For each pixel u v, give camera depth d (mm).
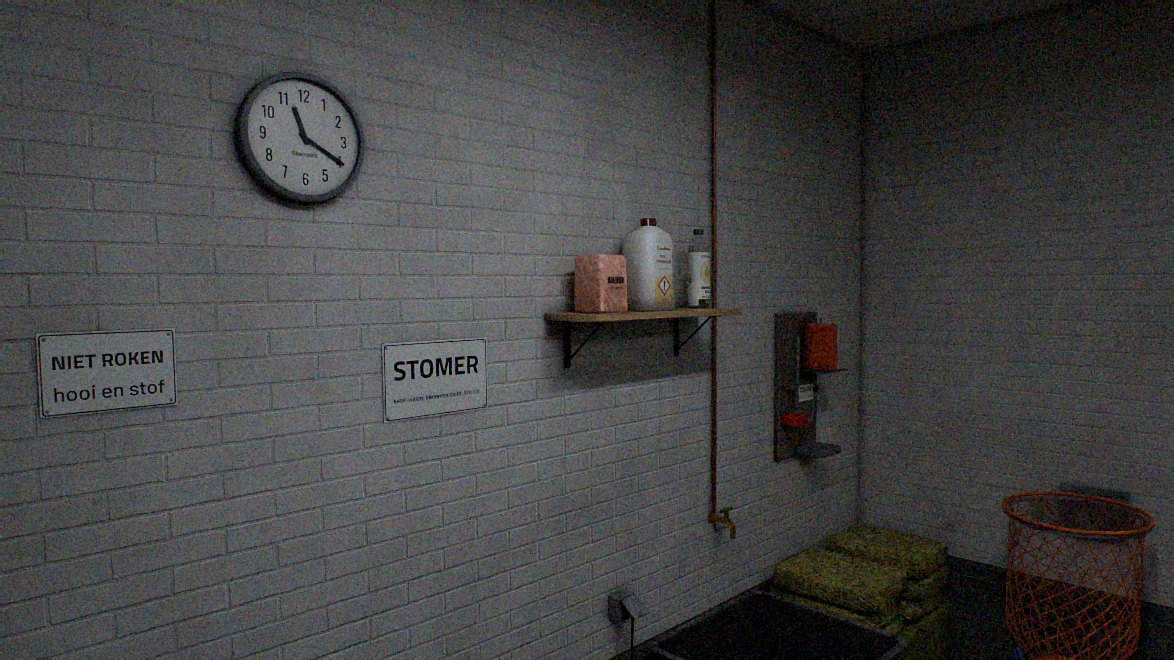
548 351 2191
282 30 1619
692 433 2680
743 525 2928
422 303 1892
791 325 3084
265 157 1585
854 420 3550
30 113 1310
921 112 3300
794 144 3091
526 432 2144
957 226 3211
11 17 1282
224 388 1564
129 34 1414
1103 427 2838
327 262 1713
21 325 1313
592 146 2285
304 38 1654
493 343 2051
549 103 2160
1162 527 2706
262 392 1620
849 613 2715
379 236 1802
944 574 3129
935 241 3285
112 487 1423
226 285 1560
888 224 3440
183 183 1494
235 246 1570
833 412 3403
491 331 2045
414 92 1853
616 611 2378
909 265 3376
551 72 2161
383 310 1817
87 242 1381
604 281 2103
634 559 2487
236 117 1560
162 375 1477
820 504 3351
